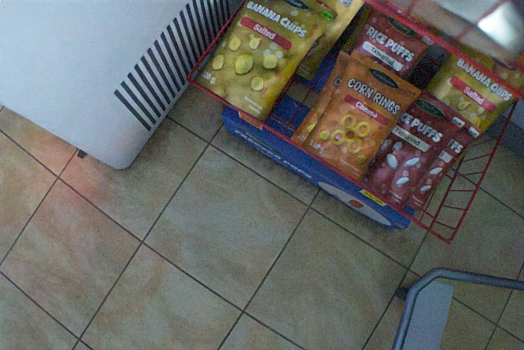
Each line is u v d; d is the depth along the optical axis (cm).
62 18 37.7
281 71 59.5
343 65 64.5
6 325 75.3
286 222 81.8
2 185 83.0
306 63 69.3
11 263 78.6
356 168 60.4
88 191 82.9
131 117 66.5
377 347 75.4
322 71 75.1
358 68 59.0
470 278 62.1
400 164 58.9
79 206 82.0
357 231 81.4
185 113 87.4
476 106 59.2
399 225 71.4
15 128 86.4
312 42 59.8
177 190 83.2
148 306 77.2
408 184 58.5
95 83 50.6
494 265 79.5
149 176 83.9
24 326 75.4
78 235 80.5
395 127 60.6
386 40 61.6
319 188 83.6
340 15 63.3
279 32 58.9
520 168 85.1
